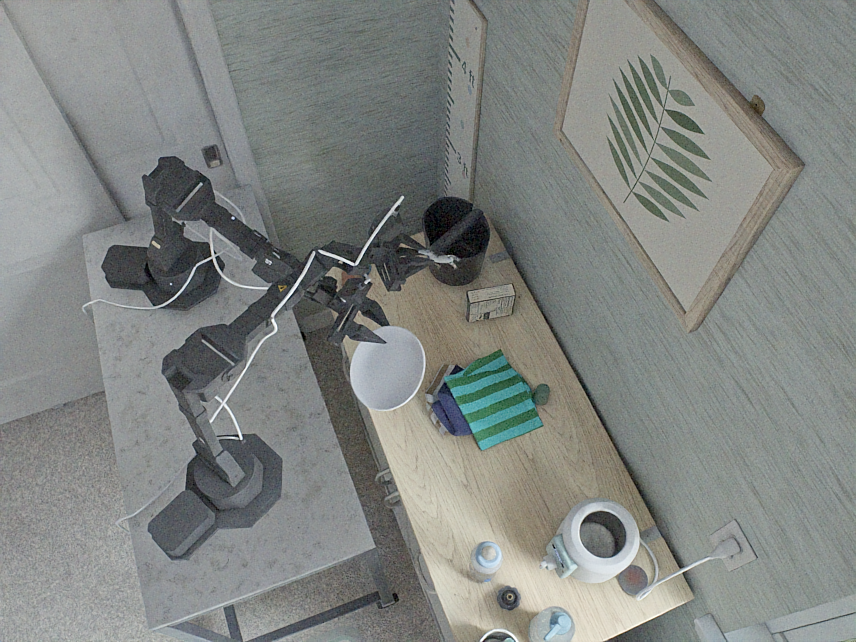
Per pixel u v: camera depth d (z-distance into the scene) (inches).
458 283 63.72
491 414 56.15
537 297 64.26
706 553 47.11
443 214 63.11
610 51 38.33
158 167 51.71
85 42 55.97
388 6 62.08
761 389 35.57
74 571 83.96
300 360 61.37
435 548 51.67
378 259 50.23
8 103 55.90
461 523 52.67
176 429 57.88
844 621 39.42
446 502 53.55
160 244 59.45
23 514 87.72
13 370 85.49
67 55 56.26
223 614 81.55
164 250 61.07
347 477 55.71
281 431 57.81
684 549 50.36
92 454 92.30
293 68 63.92
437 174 84.09
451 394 56.96
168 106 64.44
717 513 43.99
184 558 51.86
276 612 81.75
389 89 70.45
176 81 62.53
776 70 27.56
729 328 36.74
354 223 86.42
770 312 32.99
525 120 53.97
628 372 50.61
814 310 29.95
